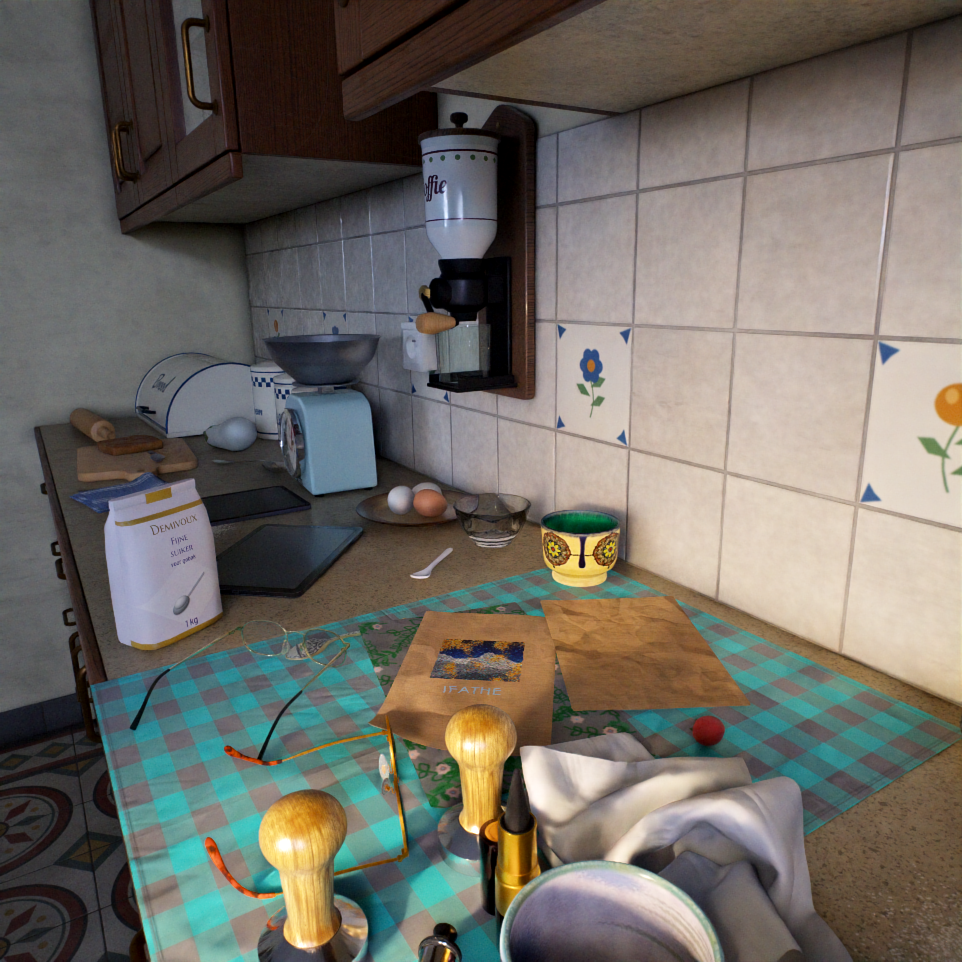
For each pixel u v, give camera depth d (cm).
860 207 63.4
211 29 101.6
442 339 128.3
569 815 45.2
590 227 92.4
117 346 210.3
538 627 77.9
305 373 126.3
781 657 71.3
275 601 86.5
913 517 63.7
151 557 73.2
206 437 169.9
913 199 59.7
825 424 69.2
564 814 45.2
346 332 164.6
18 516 205.9
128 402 214.7
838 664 70.1
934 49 56.8
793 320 70.4
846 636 70.6
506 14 47.4
